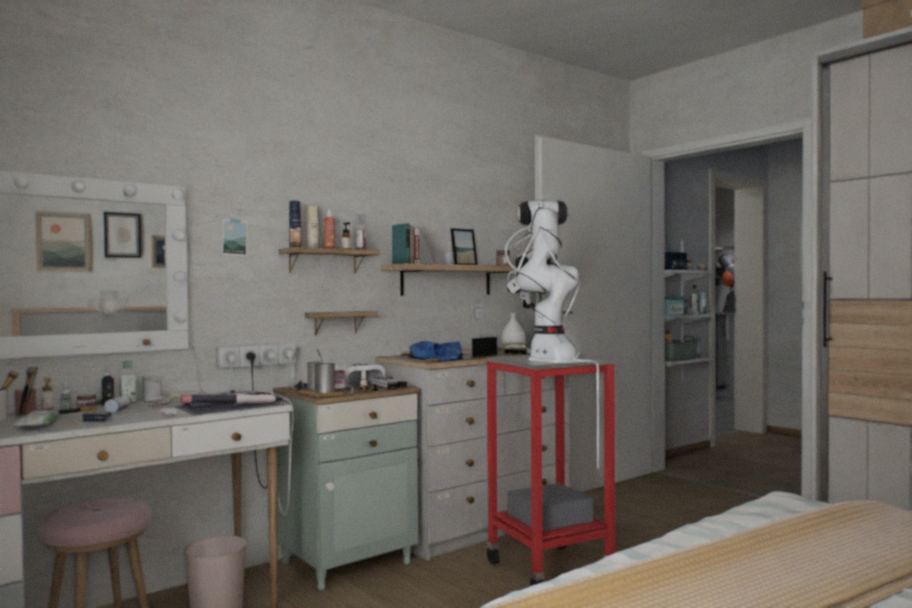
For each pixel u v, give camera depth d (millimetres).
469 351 3522
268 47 2944
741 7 3309
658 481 4179
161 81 2677
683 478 4233
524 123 3883
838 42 3447
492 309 3752
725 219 8567
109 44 2561
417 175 3433
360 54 3223
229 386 2858
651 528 3353
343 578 2796
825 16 3426
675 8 3314
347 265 3194
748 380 5623
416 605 2549
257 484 2938
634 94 4430
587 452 3967
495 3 3239
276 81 2968
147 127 2647
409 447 2914
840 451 2930
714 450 4976
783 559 1460
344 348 3190
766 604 1240
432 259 3312
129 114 2607
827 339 2908
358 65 3217
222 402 2394
